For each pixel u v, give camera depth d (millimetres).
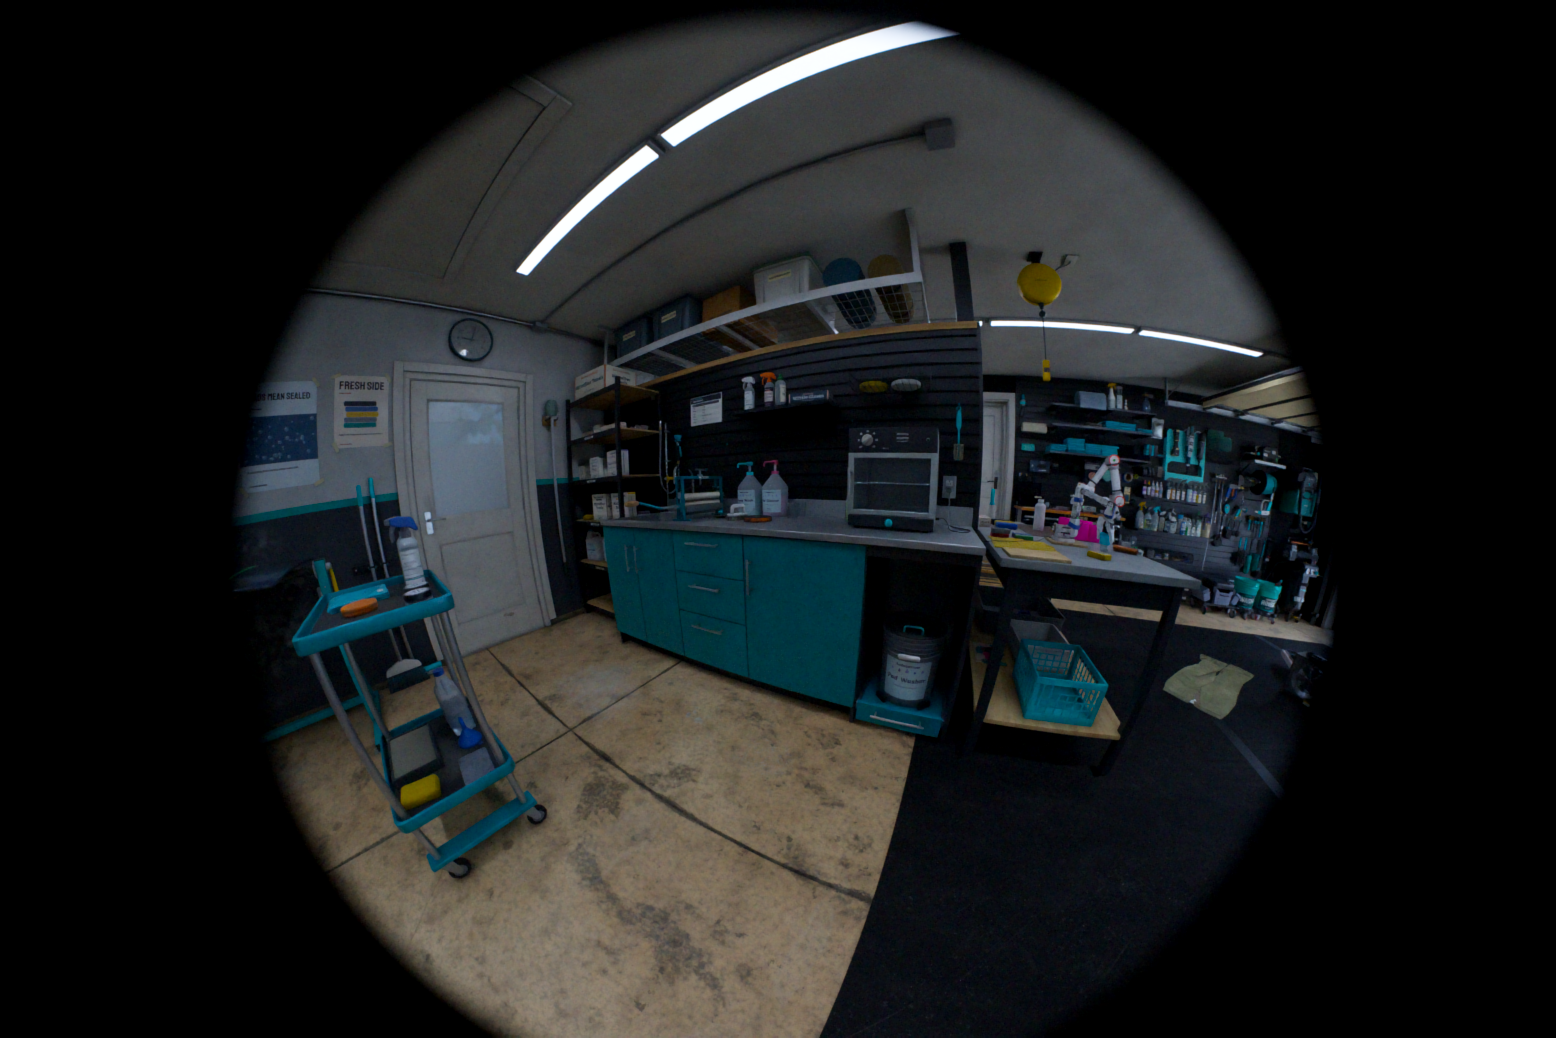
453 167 448
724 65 393
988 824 825
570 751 1164
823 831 894
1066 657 1278
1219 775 616
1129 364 1962
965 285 1265
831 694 1436
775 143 723
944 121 537
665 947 510
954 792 986
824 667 1422
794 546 1361
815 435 1843
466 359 1484
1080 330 1731
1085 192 627
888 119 579
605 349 2199
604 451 2717
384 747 614
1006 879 624
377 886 356
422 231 647
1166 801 647
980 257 1283
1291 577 1442
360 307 800
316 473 835
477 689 1457
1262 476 1549
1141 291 1048
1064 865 603
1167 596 704
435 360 1321
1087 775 900
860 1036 311
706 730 1391
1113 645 1833
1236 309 720
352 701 960
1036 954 394
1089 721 920
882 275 1264
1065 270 1162
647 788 1048
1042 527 1581
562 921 513
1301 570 1311
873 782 1088
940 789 1011
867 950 511
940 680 1563
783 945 540
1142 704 778
